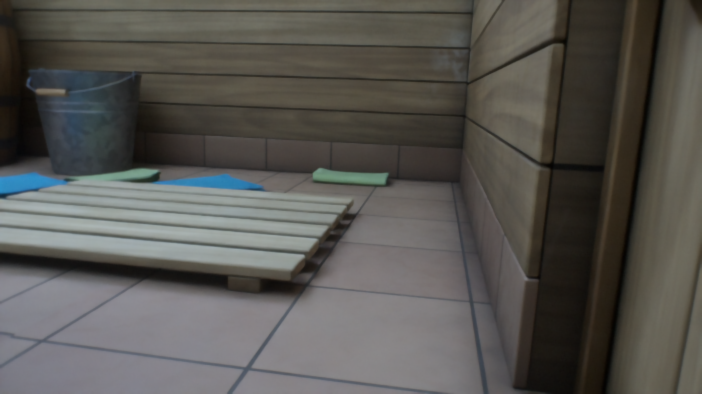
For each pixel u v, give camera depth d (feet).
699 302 0.868
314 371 1.417
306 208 2.935
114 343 1.527
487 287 2.071
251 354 1.496
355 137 4.844
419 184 4.564
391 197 3.925
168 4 4.913
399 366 1.460
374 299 1.938
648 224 1.097
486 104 2.650
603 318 1.229
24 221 2.430
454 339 1.637
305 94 4.849
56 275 2.056
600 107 1.196
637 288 1.131
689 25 0.970
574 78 1.194
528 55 1.598
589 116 1.204
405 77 4.661
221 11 4.877
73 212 2.640
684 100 0.972
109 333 1.588
